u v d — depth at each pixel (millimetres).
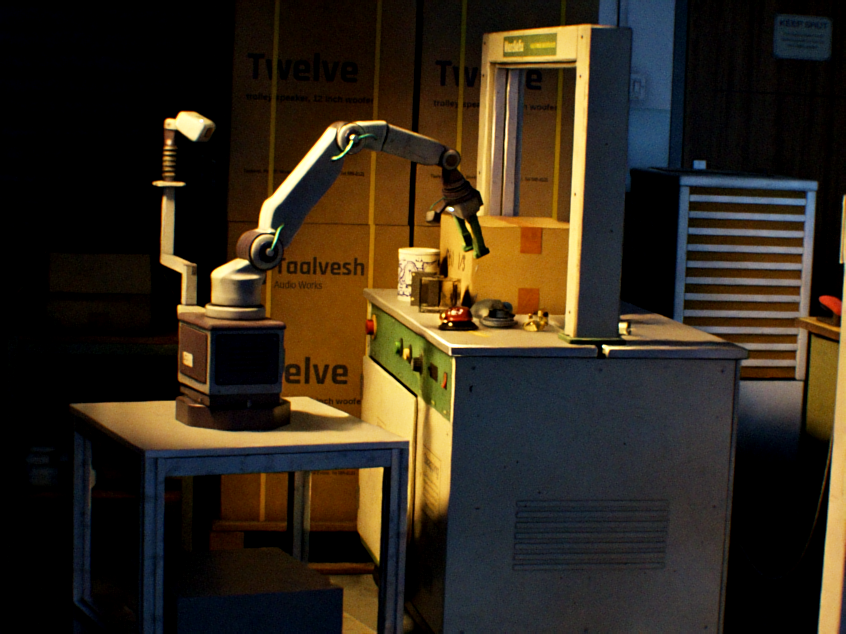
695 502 4066
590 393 3994
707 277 5394
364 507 4879
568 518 4017
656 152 6559
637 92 6484
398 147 4157
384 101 5053
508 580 4008
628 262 5804
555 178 5160
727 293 5418
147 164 6198
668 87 6541
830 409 4543
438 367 4082
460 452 3957
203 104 5839
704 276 5399
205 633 3884
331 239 5069
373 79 5041
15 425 4894
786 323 5461
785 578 5259
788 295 5453
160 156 6203
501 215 4872
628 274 5803
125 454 3822
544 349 3957
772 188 5397
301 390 5100
